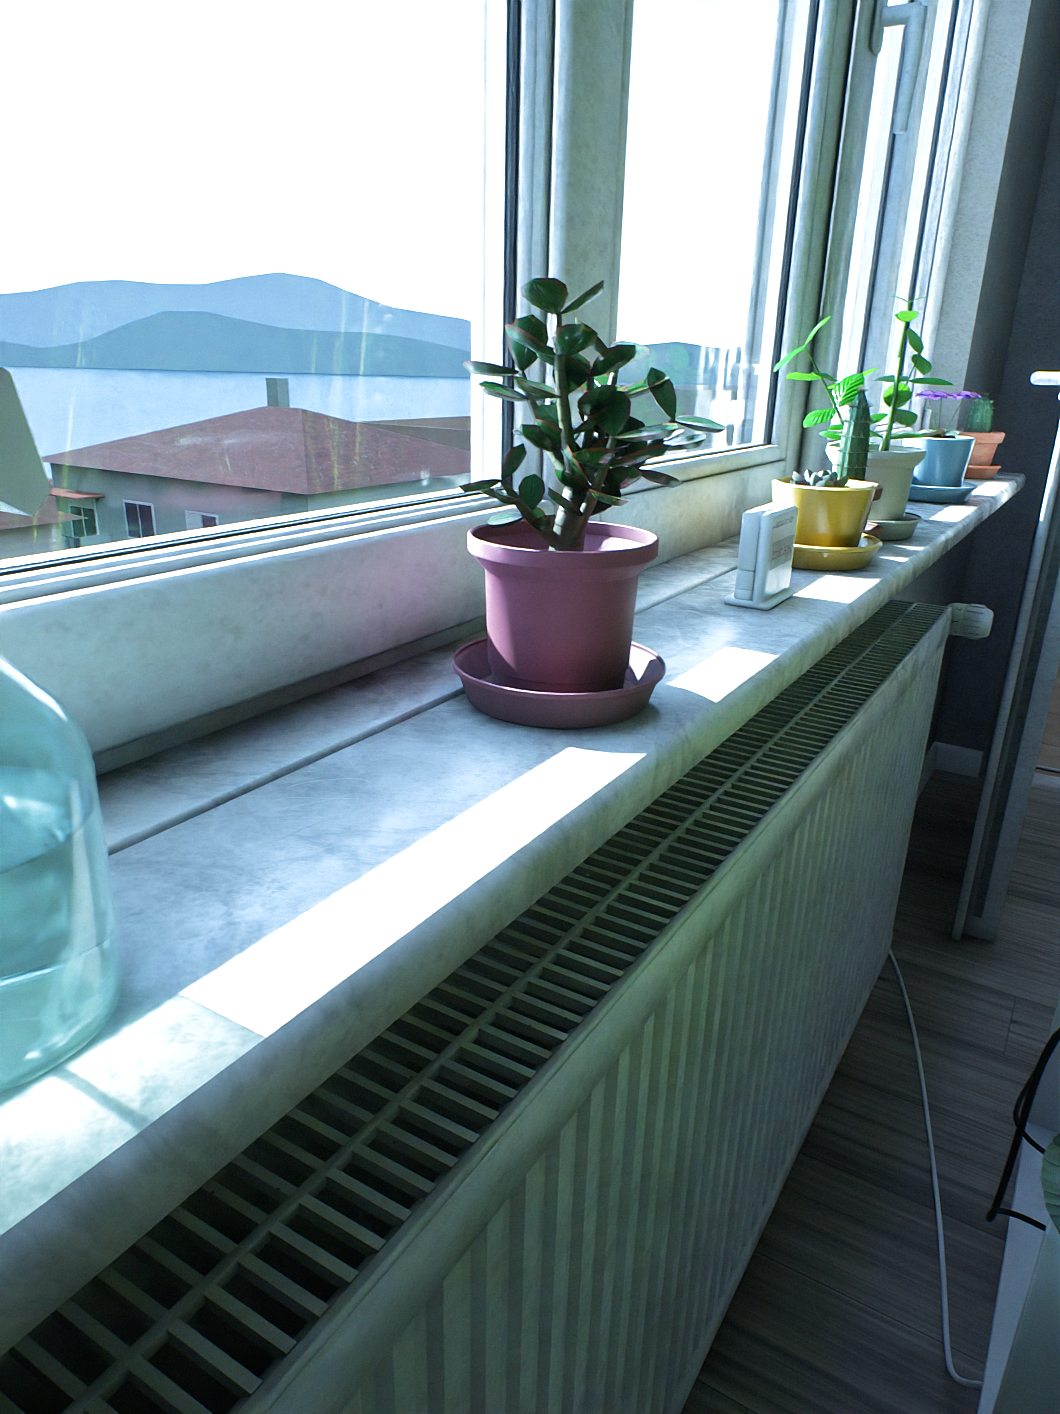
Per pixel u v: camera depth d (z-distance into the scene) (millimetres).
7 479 237
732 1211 918
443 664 602
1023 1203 1168
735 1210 920
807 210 1103
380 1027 307
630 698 503
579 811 414
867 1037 1600
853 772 980
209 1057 261
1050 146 2168
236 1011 279
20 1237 209
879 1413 1023
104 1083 250
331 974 297
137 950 306
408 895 342
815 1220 1253
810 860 884
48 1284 213
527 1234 473
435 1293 404
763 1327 1111
